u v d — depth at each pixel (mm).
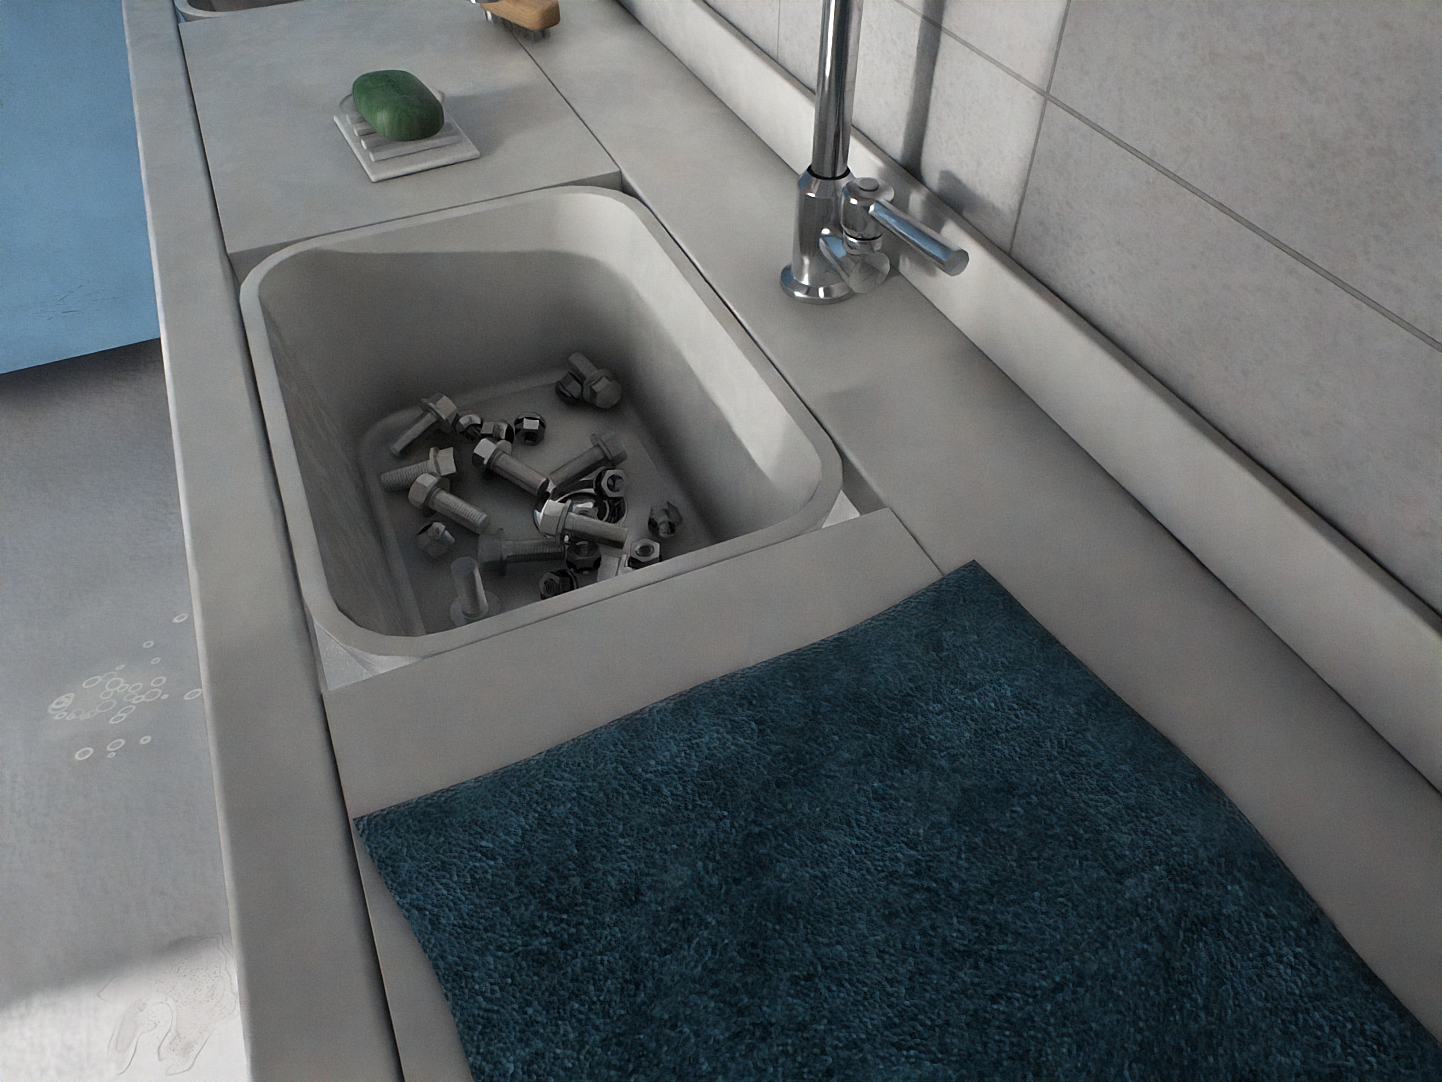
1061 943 371
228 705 450
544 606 489
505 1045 348
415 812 408
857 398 592
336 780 427
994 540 514
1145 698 448
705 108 856
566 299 806
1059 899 383
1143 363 513
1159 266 484
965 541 514
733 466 661
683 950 371
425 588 681
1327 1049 345
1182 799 409
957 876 389
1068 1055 346
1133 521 522
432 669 463
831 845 398
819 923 377
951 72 585
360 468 754
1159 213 475
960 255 521
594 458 736
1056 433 570
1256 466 462
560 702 450
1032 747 427
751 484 642
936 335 634
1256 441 462
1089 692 444
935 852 396
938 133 614
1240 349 455
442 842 399
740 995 360
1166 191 467
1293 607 455
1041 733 432
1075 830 402
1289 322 428
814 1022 354
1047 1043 348
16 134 1538
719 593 492
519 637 475
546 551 683
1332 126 385
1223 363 466
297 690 456
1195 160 447
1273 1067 342
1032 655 458
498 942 372
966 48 567
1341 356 410
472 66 920
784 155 784
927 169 636
